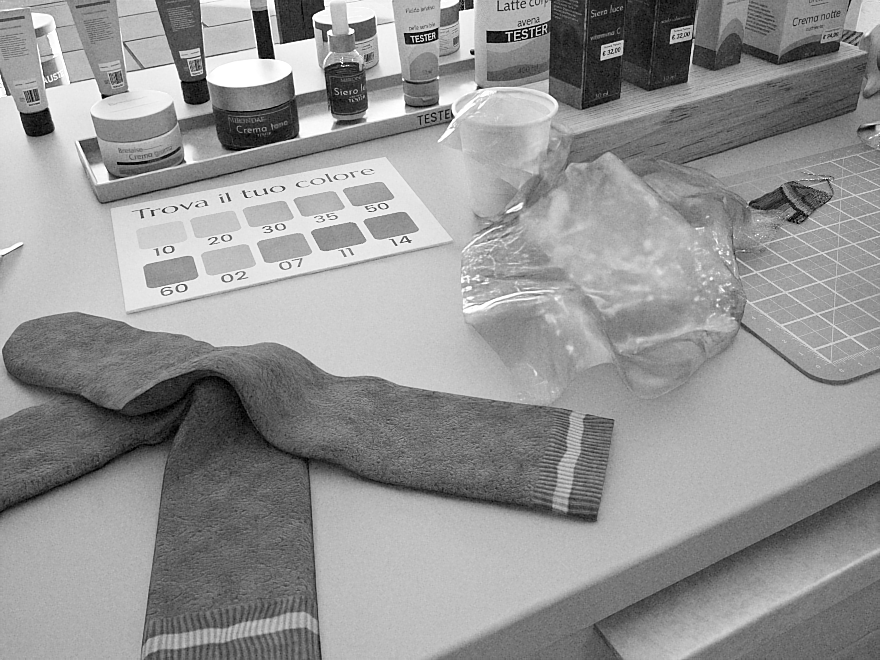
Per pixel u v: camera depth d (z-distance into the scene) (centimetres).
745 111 68.1
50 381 46.3
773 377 46.0
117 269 57.8
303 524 37.9
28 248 60.7
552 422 42.3
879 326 48.9
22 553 38.1
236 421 42.2
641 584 37.7
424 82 77.3
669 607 39.9
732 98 66.7
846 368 46.0
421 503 39.7
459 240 59.2
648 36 64.6
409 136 74.1
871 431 42.4
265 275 56.1
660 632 38.8
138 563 37.4
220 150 72.5
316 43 87.8
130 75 90.0
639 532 37.8
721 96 66.0
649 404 44.6
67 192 67.8
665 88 66.9
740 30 69.0
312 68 89.4
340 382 45.6
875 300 51.0
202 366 39.7
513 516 38.8
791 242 56.8
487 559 36.9
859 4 256.9
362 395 44.0
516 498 38.8
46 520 39.7
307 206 63.8
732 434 42.6
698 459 41.3
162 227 62.0
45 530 39.2
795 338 48.3
